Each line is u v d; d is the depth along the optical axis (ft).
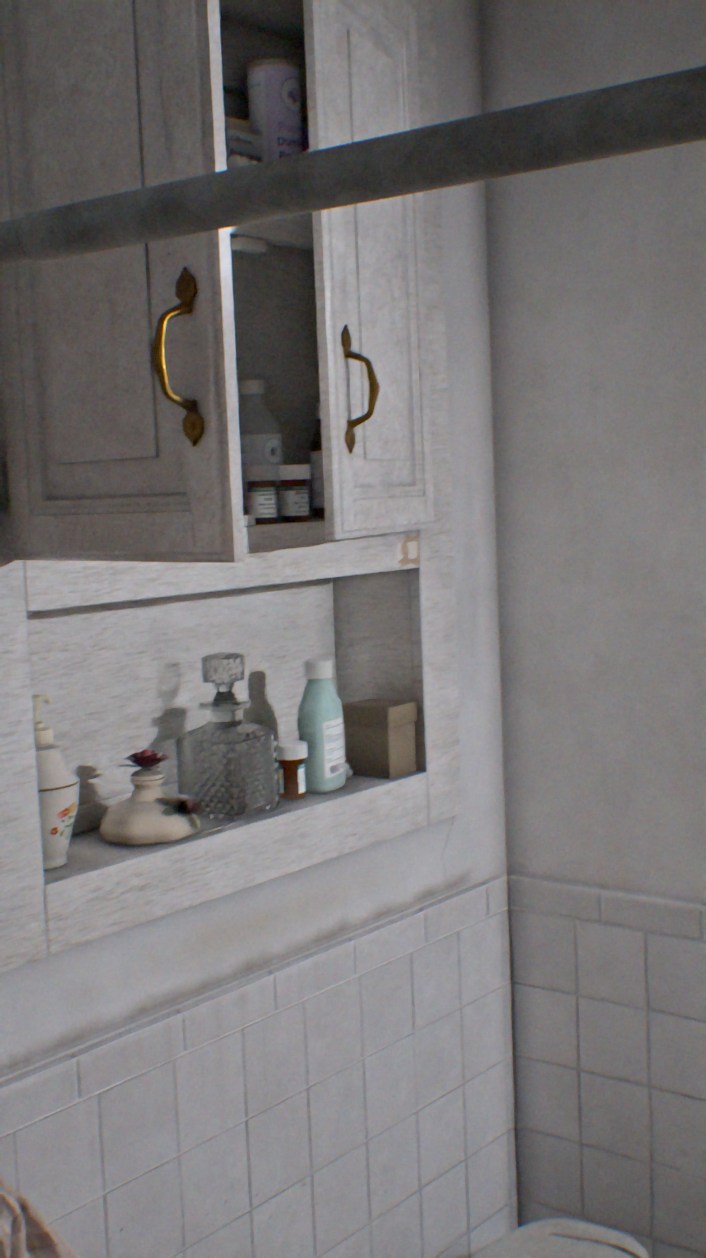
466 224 6.663
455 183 1.987
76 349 4.249
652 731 6.515
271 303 6.294
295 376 6.429
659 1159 6.680
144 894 5.151
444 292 6.546
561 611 6.744
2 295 4.491
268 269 6.273
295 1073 5.862
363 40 5.549
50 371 4.356
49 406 4.420
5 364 4.517
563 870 6.880
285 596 6.421
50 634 5.413
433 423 6.405
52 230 2.449
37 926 4.785
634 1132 6.746
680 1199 6.632
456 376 6.638
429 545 6.409
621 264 6.378
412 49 6.041
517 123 1.880
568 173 6.493
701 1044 6.486
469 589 6.769
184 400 3.842
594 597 6.629
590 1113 6.886
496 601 6.948
